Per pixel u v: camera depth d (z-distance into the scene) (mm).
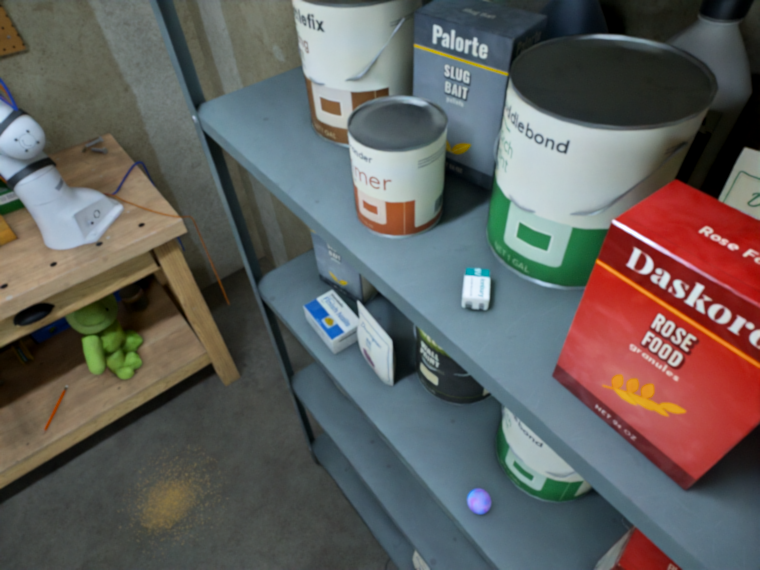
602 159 423
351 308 1092
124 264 1500
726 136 540
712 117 524
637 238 321
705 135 538
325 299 1050
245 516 1762
